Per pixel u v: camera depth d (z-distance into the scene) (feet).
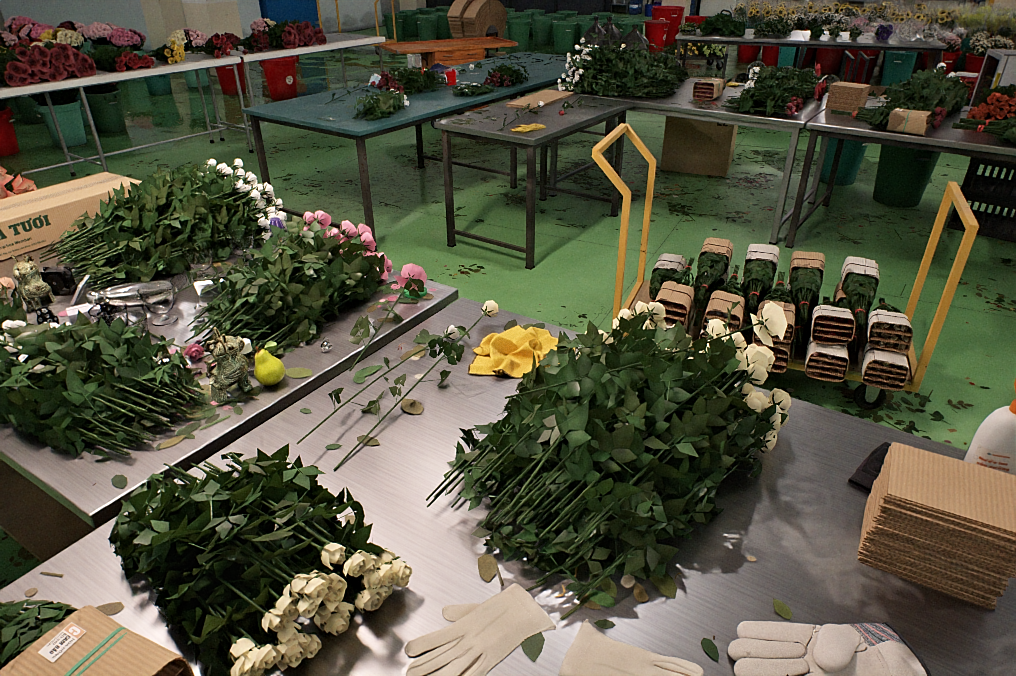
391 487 4.407
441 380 5.356
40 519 6.405
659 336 4.158
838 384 10.079
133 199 7.309
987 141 11.979
